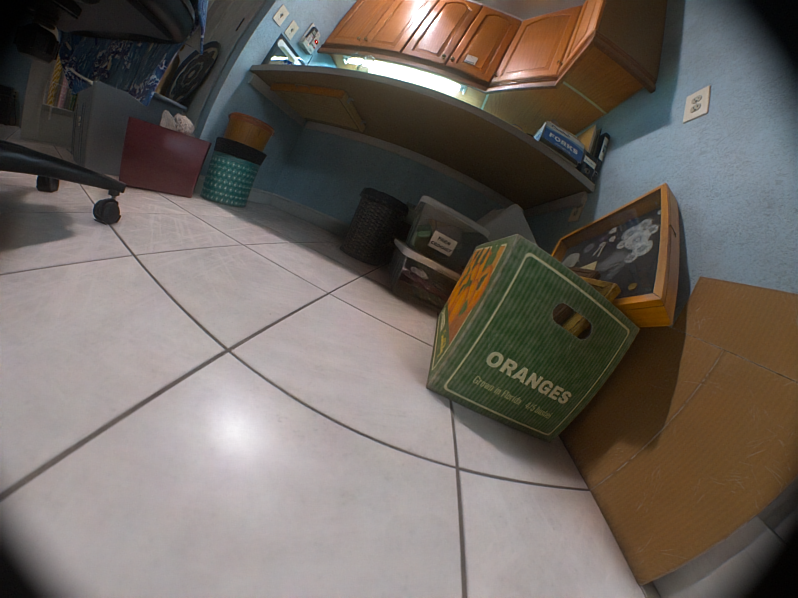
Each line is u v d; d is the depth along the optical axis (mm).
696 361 135
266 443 141
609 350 240
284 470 128
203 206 658
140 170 431
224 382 168
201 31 148
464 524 131
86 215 183
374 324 467
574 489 193
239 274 368
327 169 1384
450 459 209
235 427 137
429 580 77
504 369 293
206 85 570
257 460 123
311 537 88
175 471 76
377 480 156
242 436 134
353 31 784
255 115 878
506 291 272
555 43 480
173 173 552
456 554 100
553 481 204
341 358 309
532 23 549
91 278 126
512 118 1003
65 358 60
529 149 622
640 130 335
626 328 225
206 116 627
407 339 473
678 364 164
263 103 864
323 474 141
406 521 124
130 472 54
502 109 970
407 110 768
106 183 183
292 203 1474
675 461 101
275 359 239
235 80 611
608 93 421
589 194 607
